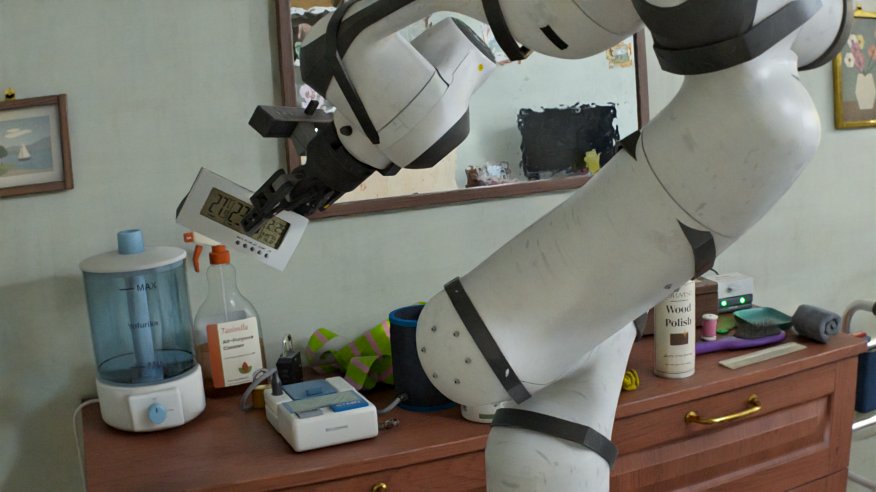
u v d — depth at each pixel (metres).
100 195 1.562
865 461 2.329
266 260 1.152
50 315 1.556
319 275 1.723
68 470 1.600
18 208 1.512
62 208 1.541
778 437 1.570
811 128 0.635
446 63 0.959
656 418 1.463
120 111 1.555
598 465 0.816
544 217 0.766
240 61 1.618
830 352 1.570
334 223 1.720
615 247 0.704
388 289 1.774
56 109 1.507
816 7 0.632
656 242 0.689
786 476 1.592
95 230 1.567
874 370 2.120
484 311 0.725
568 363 0.753
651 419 1.459
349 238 1.734
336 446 1.332
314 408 1.328
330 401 1.363
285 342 1.575
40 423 1.571
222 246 1.542
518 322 0.724
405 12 0.845
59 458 1.591
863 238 2.201
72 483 1.605
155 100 1.574
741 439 1.538
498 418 0.857
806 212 2.117
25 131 1.492
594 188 0.725
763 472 1.569
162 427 1.388
